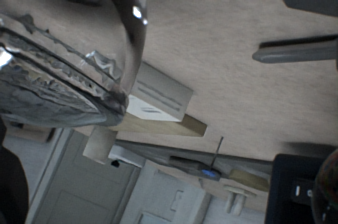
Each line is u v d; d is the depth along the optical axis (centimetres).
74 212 233.4
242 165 68.7
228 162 70.6
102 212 239.9
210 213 136.4
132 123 65.5
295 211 46.0
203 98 47.6
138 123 63.8
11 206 7.2
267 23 28.2
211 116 52.8
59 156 230.6
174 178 224.1
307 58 27.8
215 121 54.2
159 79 44.8
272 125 47.2
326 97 35.2
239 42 32.2
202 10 29.9
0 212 6.7
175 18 32.6
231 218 129.3
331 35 26.6
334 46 26.0
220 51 34.9
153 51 40.4
